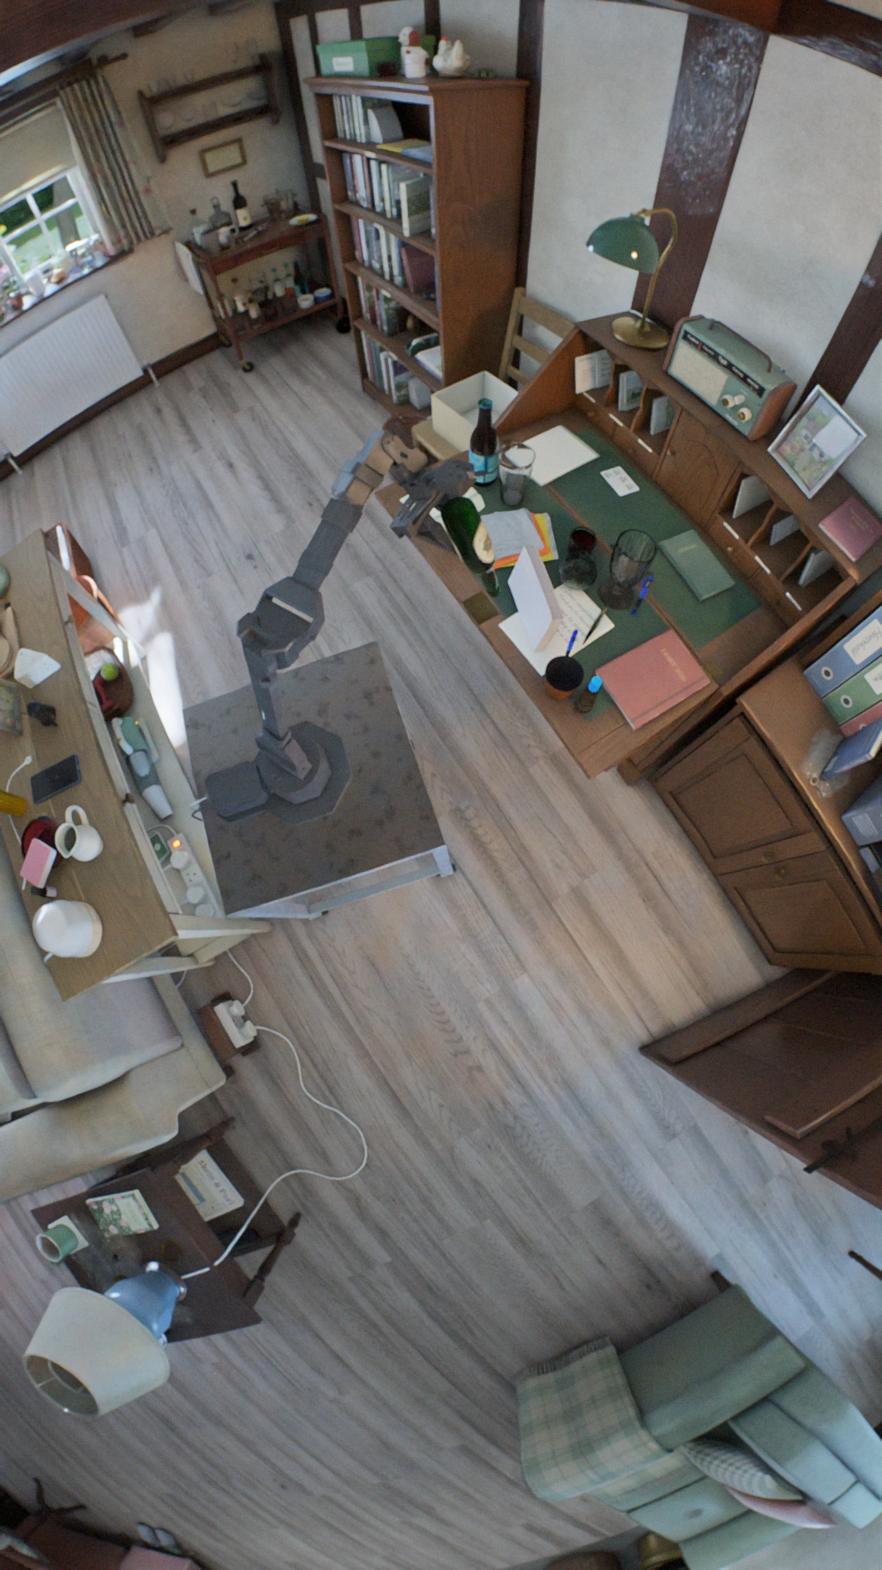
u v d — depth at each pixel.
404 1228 1.444
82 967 0.987
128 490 2.387
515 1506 0.869
